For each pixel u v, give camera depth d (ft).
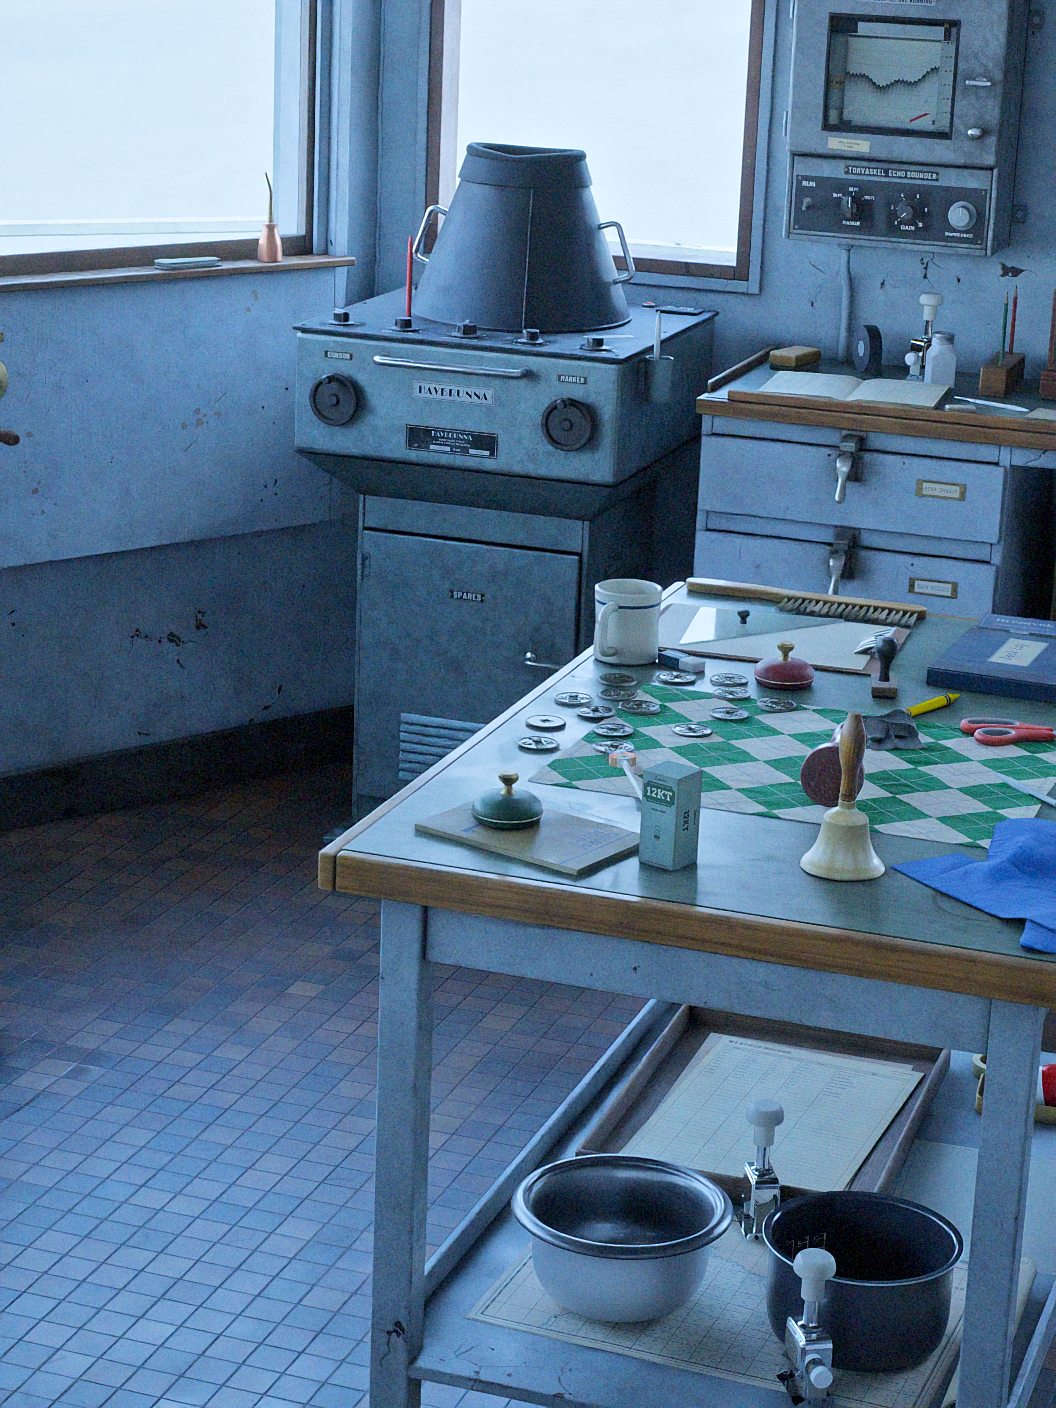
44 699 17.818
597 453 16.317
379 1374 9.949
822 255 17.661
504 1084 14.499
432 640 17.329
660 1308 10.158
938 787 10.198
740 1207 11.144
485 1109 14.207
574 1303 10.168
